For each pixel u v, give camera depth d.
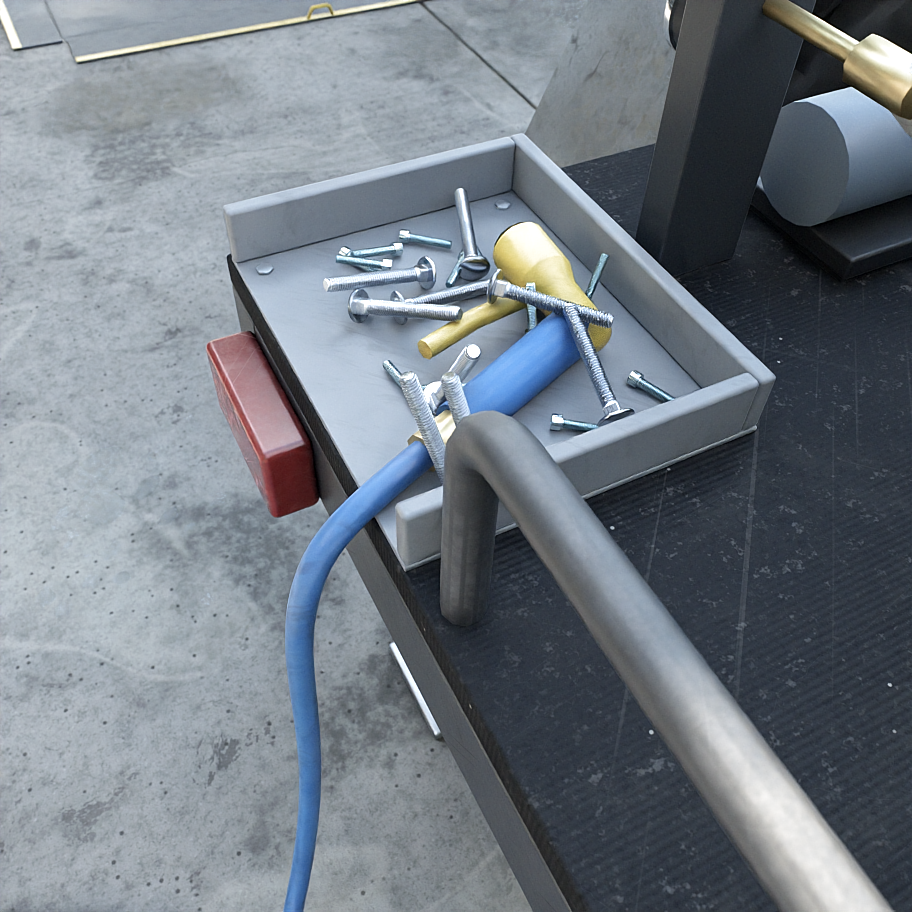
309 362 0.546
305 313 0.575
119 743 0.922
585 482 0.474
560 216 0.623
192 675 0.974
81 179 1.591
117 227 1.502
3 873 0.837
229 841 0.863
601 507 0.485
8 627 1.005
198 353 1.307
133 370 1.280
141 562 1.068
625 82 0.848
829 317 0.596
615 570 0.277
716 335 0.513
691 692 0.251
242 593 1.044
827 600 0.450
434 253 0.621
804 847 0.224
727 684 0.418
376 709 0.956
